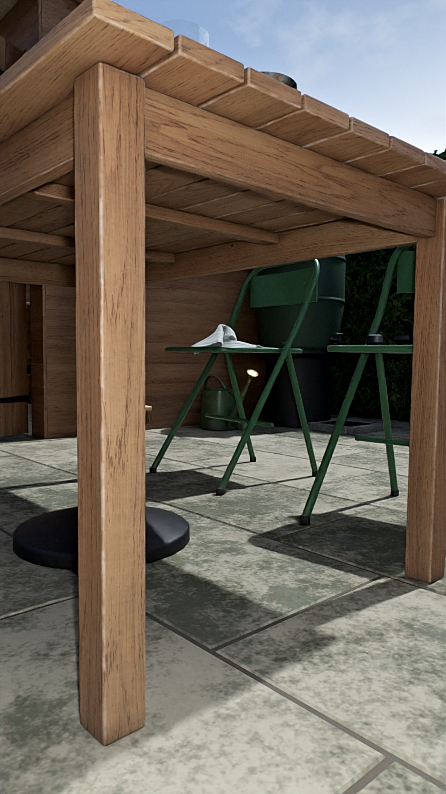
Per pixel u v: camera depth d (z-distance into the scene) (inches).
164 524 51.87
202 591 41.62
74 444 109.54
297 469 87.31
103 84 22.78
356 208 35.31
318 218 48.10
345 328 168.58
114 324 23.80
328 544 52.35
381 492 72.95
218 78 24.09
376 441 62.60
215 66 23.35
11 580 43.30
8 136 30.73
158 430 132.09
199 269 62.28
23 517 60.08
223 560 48.00
